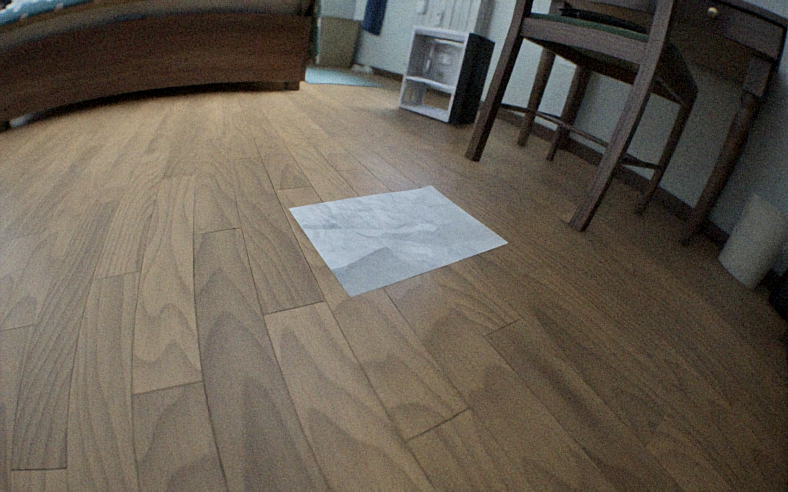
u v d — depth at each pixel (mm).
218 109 952
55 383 165
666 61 423
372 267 394
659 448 216
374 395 252
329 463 196
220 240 383
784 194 544
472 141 834
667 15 341
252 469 179
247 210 453
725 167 542
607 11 734
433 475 200
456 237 490
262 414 217
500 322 351
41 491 90
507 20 1455
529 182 803
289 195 512
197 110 923
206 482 160
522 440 230
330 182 578
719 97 694
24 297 214
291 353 271
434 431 232
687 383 291
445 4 1674
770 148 563
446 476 200
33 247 276
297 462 192
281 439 204
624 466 204
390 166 698
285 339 283
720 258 695
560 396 272
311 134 813
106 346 218
